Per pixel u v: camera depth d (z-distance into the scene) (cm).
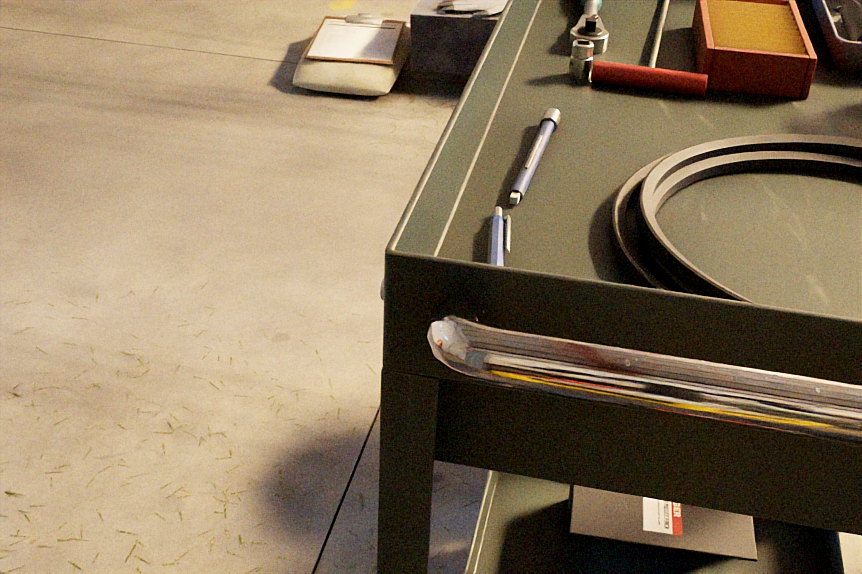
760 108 84.7
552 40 95.5
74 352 185.5
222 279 206.6
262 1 341.9
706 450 59.9
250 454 165.9
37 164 242.9
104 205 228.6
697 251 65.8
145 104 272.5
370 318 197.8
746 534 124.7
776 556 133.9
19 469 161.0
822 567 132.5
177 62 296.6
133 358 184.8
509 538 134.6
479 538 131.3
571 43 93.6
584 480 62.9
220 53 303.5
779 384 44.7
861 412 44.0
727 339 50.0
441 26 272.8
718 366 45.5
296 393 178.7
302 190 237.9
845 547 154.8
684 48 95.2
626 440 60.7
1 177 237.0
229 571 146.3
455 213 68.5
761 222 69.2
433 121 271.2
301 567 147.4
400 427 57.0
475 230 66.8
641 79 86.1
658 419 59.5
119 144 253.0
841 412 44.1
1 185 234.0
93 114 266.3
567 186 72.3
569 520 134.6
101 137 255.7
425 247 60.9
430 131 266.2
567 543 134.3
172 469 162.4
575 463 62.3
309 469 163.7
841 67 91.5
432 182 59.9
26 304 196.9
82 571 145.2
